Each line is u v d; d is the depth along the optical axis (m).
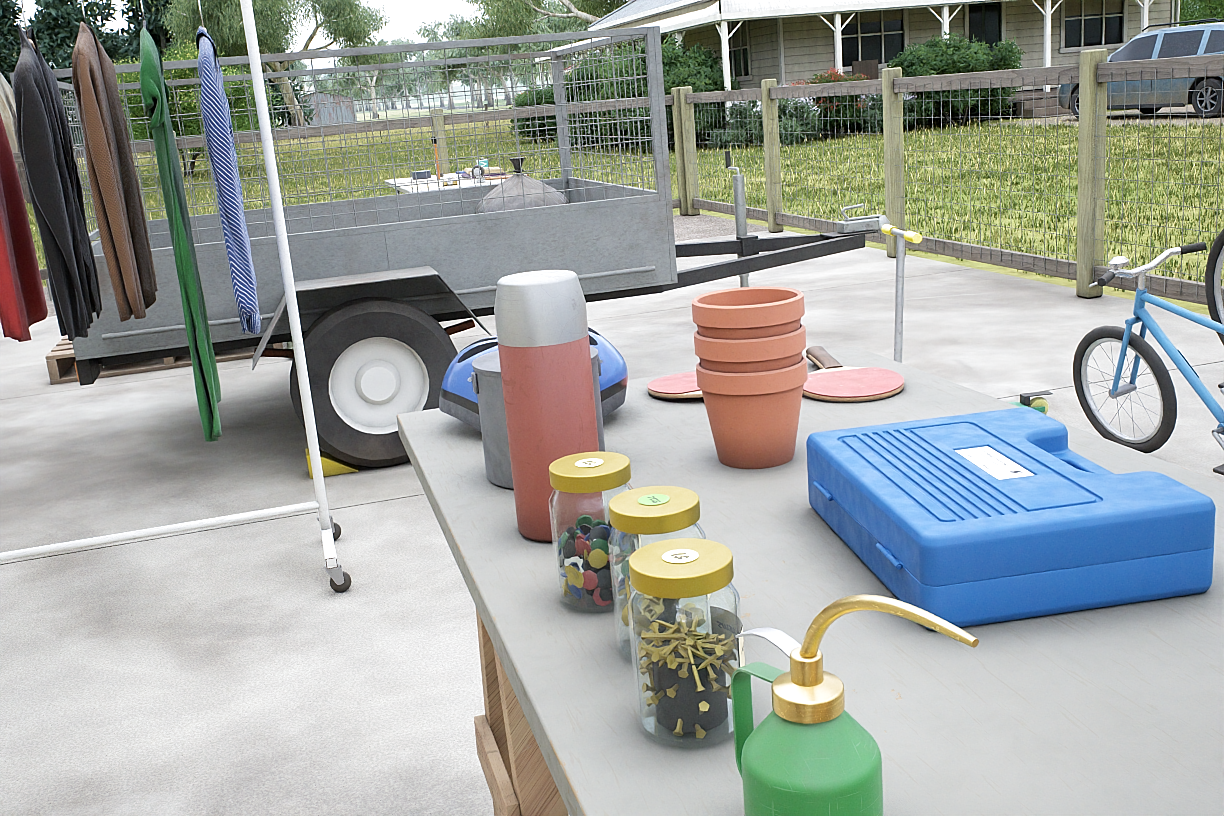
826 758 0.638
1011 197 10.642
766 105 9.432
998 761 0.766
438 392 4.144
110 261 2.756
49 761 2.385
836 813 0.636
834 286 6.987
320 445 4.081
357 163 31.559
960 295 6.384
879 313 6.094
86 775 2.320
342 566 3.287
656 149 4.369
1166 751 0.761
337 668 2.680
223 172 2.782
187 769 2.310
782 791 0.638
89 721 2.535
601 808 0.753
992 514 0.963
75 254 2.914
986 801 0.726
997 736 0.795
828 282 7.140
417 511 3.686
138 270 3.038
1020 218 9.147
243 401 5.364
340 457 4.109
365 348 4.099
